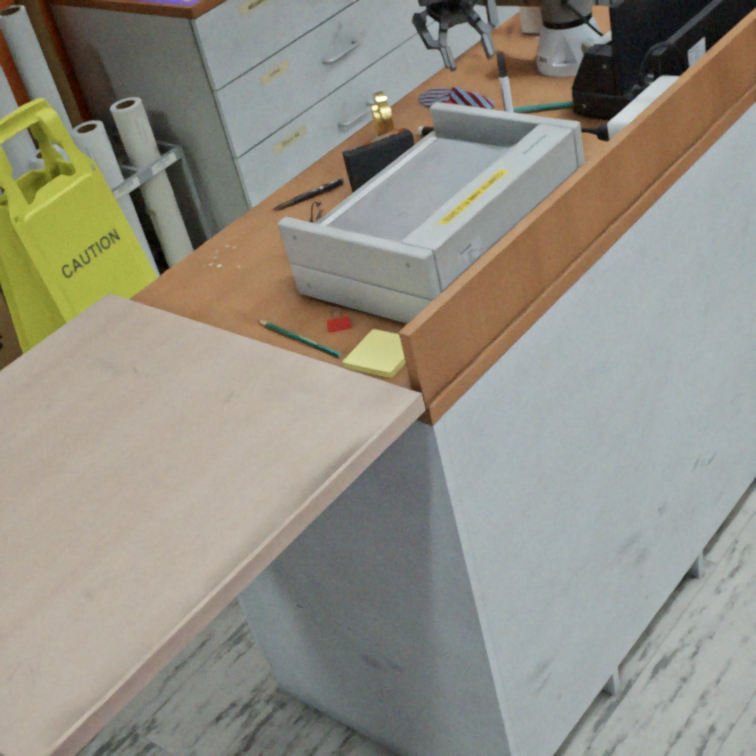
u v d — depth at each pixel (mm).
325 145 3468
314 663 2211
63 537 1412
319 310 1739
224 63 3102
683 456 2162
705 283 2047
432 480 1600
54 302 2620
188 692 2439
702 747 2101
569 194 1649
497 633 1795
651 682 2228
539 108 2090
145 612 1287
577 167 1783
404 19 3592
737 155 2016
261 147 3277
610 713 2194
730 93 1950
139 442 1528
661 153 1822
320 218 1937
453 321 1513
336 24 3378
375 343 1627
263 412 1523
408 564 1775
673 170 1850
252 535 1348
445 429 1549
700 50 1970
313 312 1738
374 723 2201
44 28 3233
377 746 2242
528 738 1966
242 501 1397
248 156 3248
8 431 1607
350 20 3417
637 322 1889
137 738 2373
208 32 3036
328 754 2251
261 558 1332
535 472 1760
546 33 2170
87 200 2603
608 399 1880
